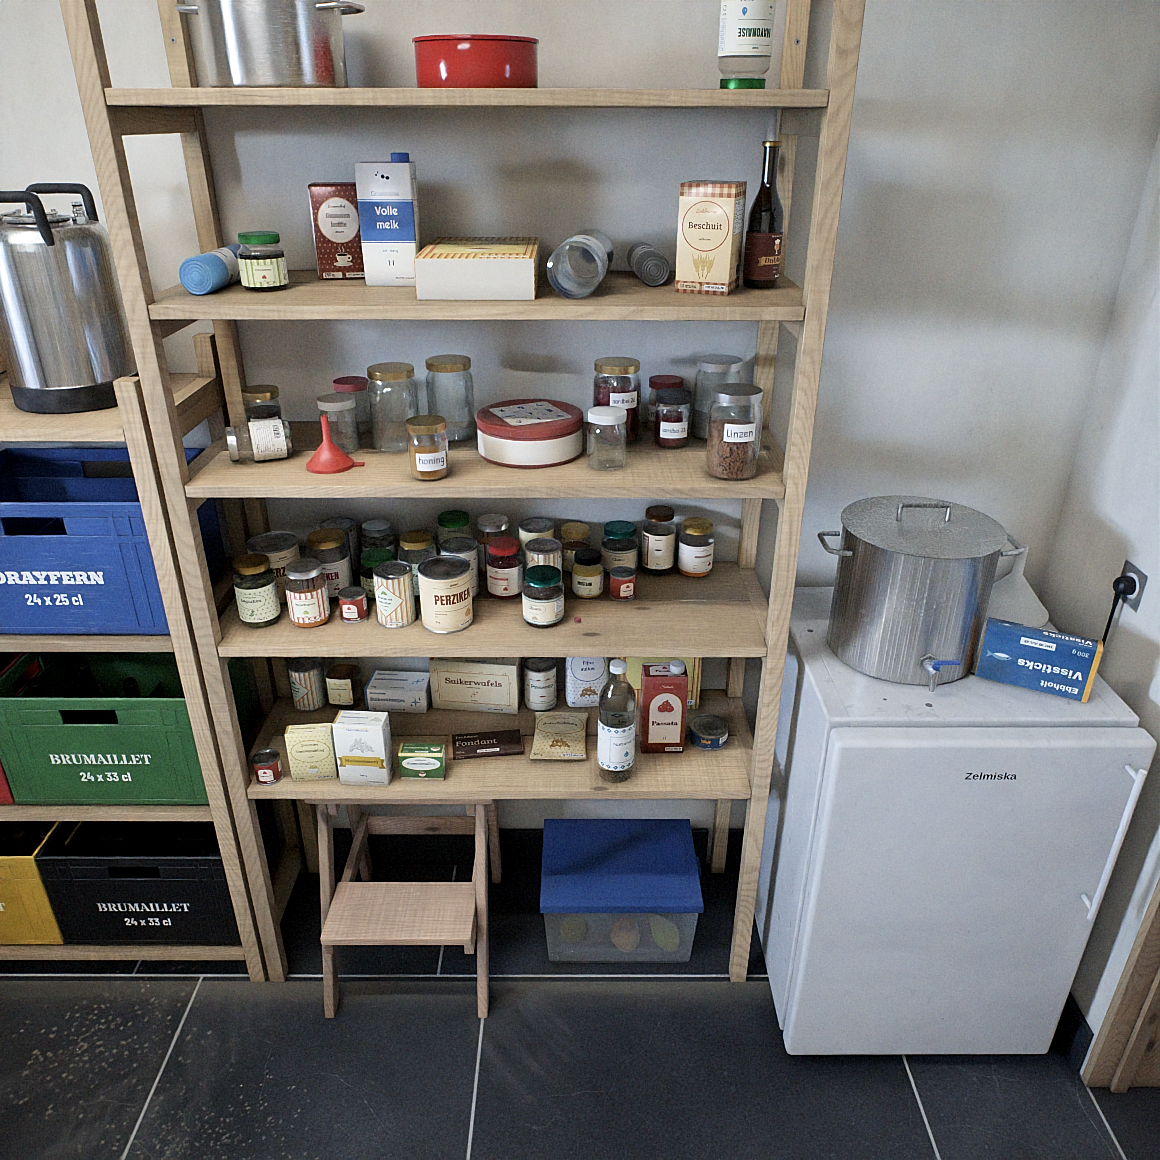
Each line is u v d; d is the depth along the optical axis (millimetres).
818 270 1406
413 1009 2052
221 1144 1780
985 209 1723
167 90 1295
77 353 1563
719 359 1750
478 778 1900
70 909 2038
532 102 1304
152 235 1740
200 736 1800
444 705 2117
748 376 1865
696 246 1501
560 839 2245
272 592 1759
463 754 1954
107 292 1578
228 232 1738
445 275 1457
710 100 1303
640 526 2015
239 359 1825
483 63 1348
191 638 1707
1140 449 1718
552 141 1669
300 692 2086
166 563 1629
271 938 2052
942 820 1619
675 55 1608
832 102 1303
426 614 1753
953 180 1700
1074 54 1608
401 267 1582
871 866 1668
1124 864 1766
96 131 1317
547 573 1753
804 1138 1795
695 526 1930
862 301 1798
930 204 1719
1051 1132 1806
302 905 2322
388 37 1594
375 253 1572
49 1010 2046
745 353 1844
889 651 1674
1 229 1480
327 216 1603
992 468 1956
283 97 1300
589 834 2261
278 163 1684
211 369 1817
